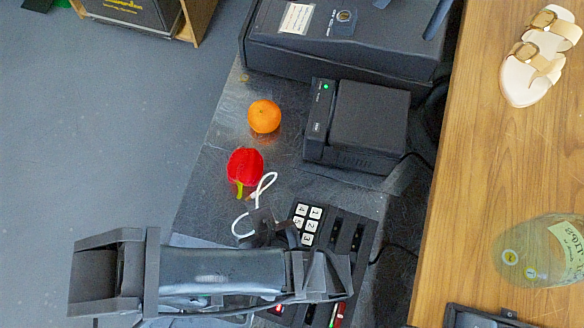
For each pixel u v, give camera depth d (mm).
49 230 1835
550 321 656
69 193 1891
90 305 456
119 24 2091
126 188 1901
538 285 674
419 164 967
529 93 779
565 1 865
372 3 837
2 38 2168
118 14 2011
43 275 1770
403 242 906
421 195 942
